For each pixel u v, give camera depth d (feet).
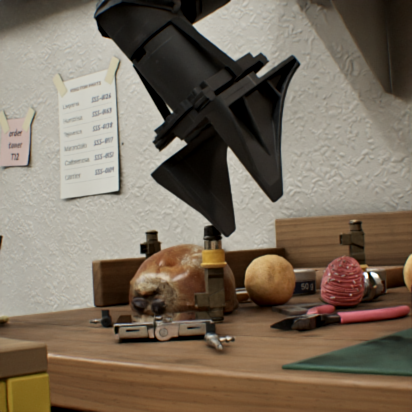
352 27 3.214
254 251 3.519
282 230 3.708
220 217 2.130
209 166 2.196
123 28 2.070
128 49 2.096
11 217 5.116
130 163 4.441
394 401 1.189
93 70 4.638
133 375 1.535
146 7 2.055
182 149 2.184
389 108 3.458
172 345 1.752
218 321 2.161
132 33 2.064
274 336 1.824
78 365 1.635
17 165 5.065
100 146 4.581
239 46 3.974
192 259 2.391
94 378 1.604
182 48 2.055
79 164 4.692
